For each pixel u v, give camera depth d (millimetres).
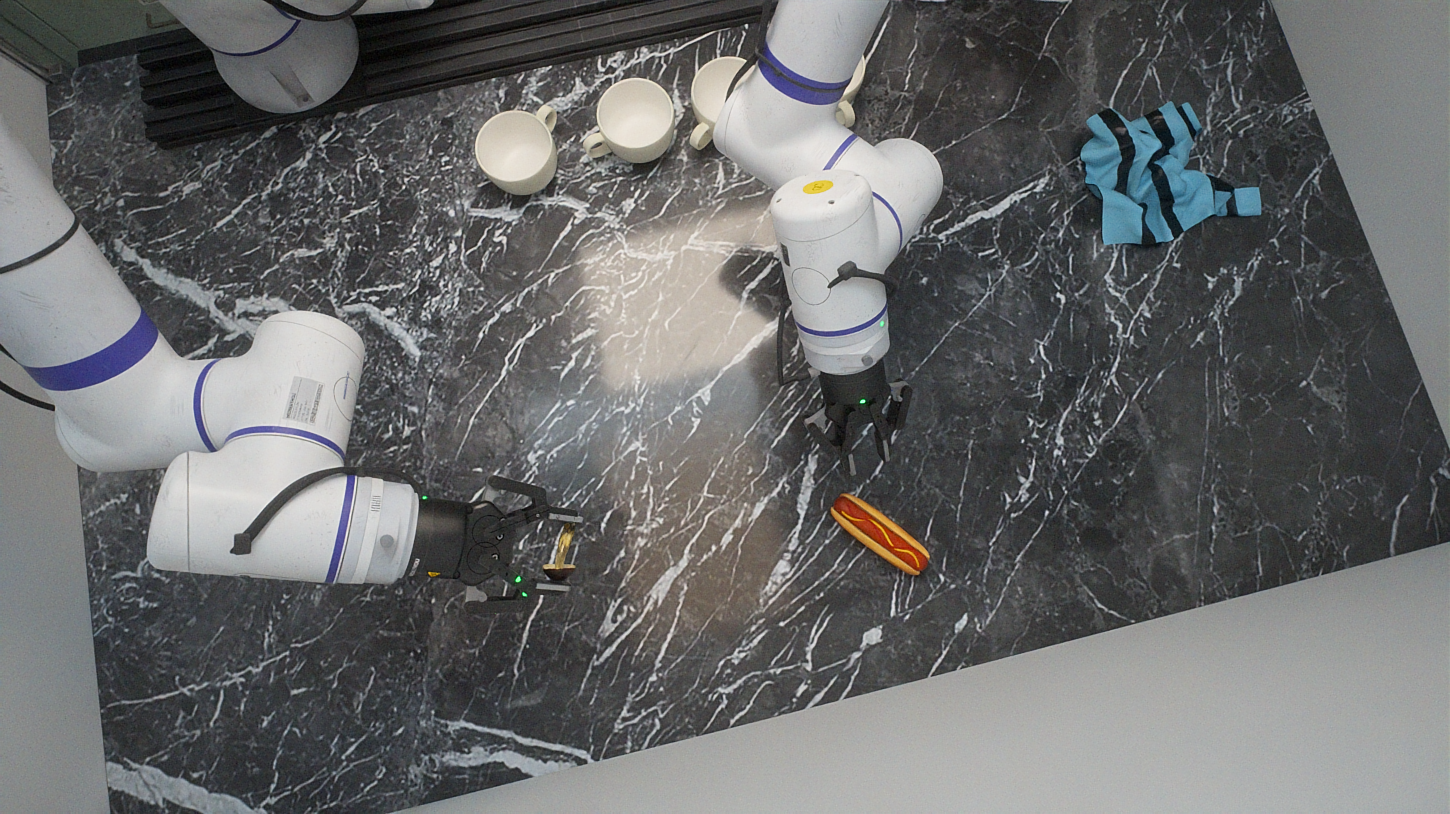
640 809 769
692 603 1023
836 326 765
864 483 1051
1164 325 1091
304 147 1133
